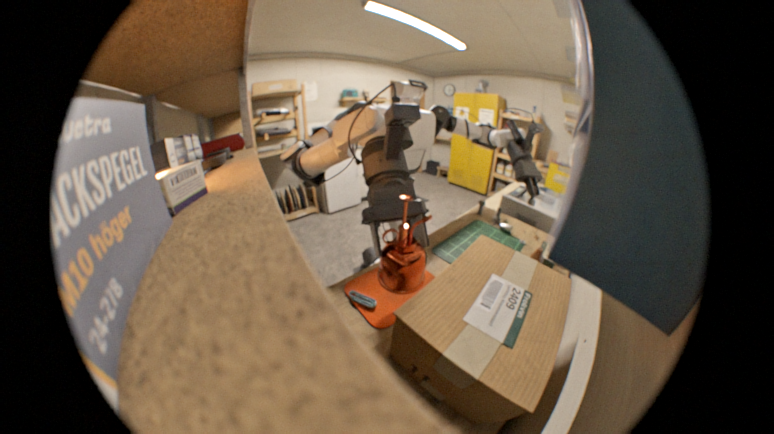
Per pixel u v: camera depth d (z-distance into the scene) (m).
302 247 2.018
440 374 0.174
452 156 3.473
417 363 0.209
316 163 0.435
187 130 0.766
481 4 0.740
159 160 0.266
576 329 0.187
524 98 2.264
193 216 0.127
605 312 0.124
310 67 2.118
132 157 0.054
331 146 0.405
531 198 0.519
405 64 2.885
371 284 0.438
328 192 2.499
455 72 3.020
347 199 2.733
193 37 0.152
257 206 0.140
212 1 0.086
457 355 0.152
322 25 1.258
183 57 0.199
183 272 0.068
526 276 0.234
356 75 2.578
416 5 0.948
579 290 0.274
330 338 0.052
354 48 2.040
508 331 0.164
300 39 1.493
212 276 0.070
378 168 0.326
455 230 0.640
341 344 0.051
